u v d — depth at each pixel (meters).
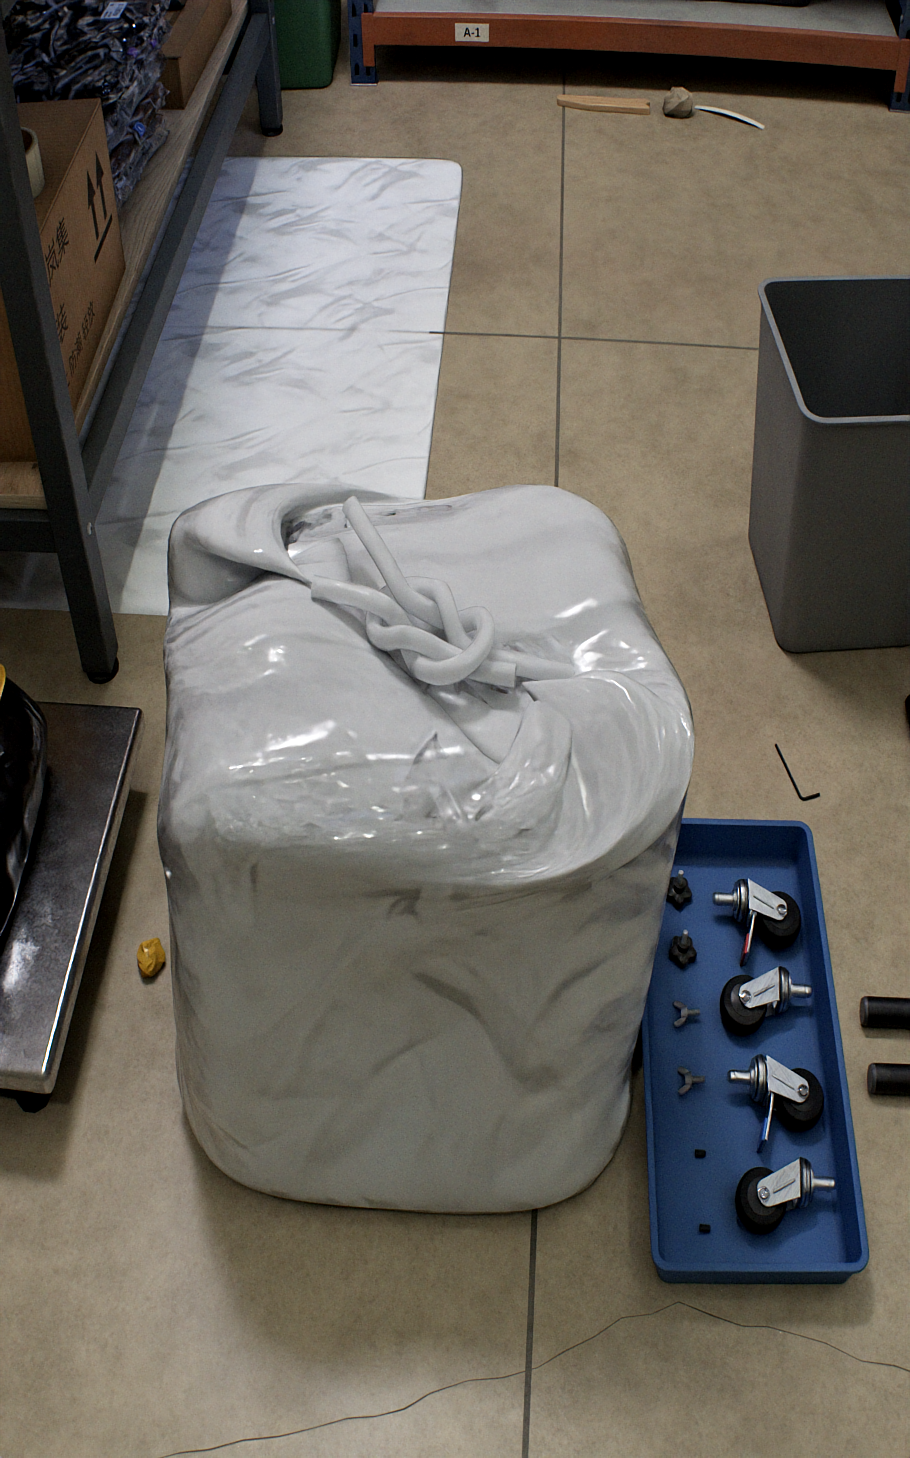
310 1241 1.217
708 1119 1.273
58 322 1.540
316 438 1.935
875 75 2.643
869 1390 1.111
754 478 1.706
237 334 2.106
